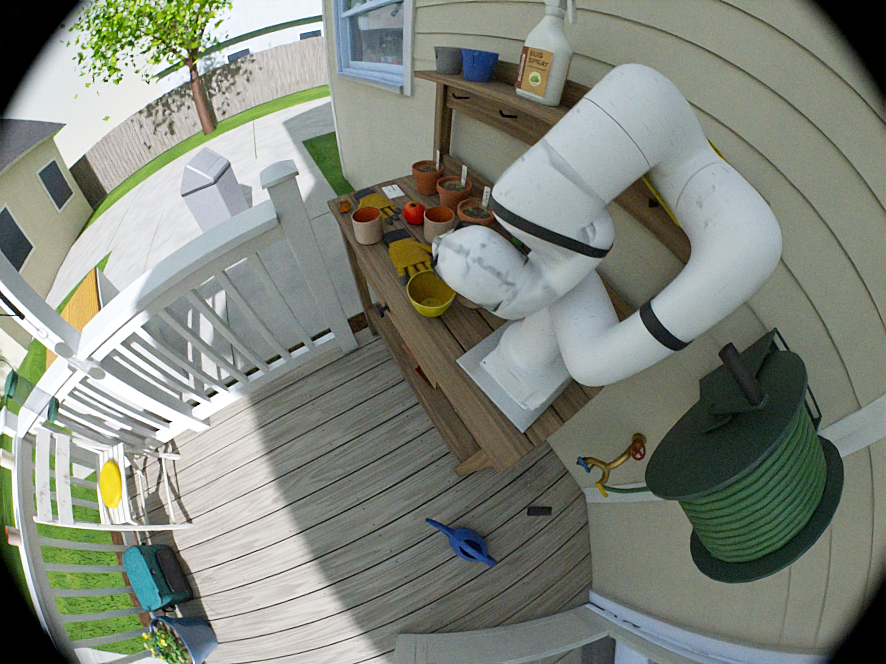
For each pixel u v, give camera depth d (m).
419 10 0.538
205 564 0.766
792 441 0.146
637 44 0.237
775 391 0.196
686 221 0.162
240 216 0.661
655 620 0.450
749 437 0.195
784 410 0.157
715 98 0.195
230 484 1.030
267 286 0.869
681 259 0.382
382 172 1.551
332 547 0.968
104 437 0.644
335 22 0.947
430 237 0.698
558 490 1.169
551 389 0.448
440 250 0.305
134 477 0.871
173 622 0.376
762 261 0.105
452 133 0.840
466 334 0.590
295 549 0.932
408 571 0.949
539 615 0.839
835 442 0.141
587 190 0.173
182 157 3.436
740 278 0.121
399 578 0.928
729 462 0.199
